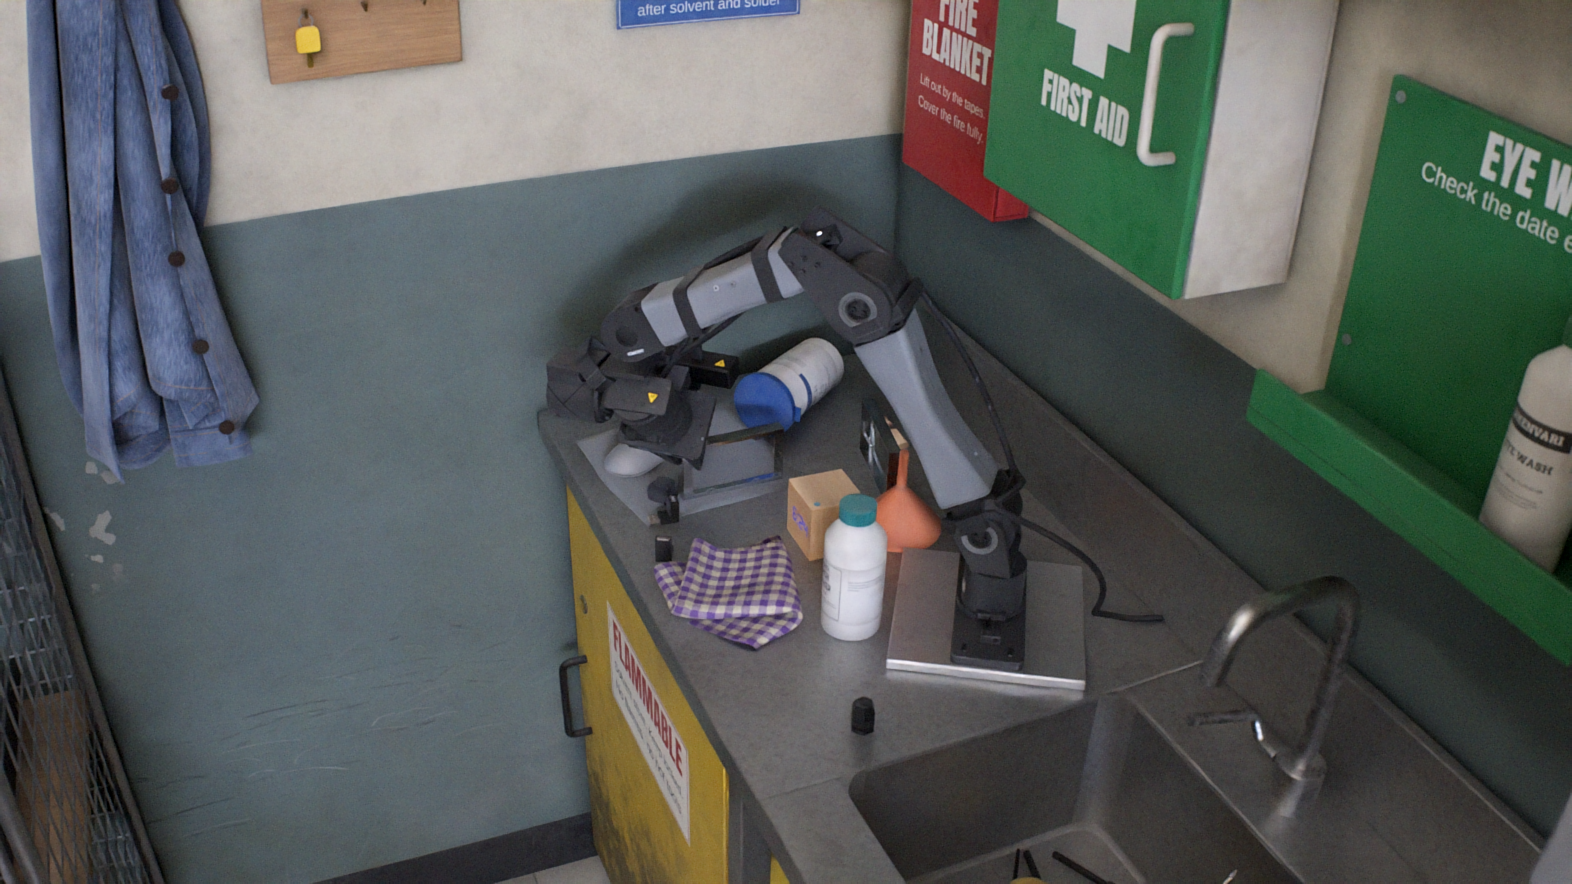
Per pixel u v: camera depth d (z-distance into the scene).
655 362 1.434
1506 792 1.058
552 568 1.959
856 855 1.168
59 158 1.275
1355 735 1.196
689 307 1.341
